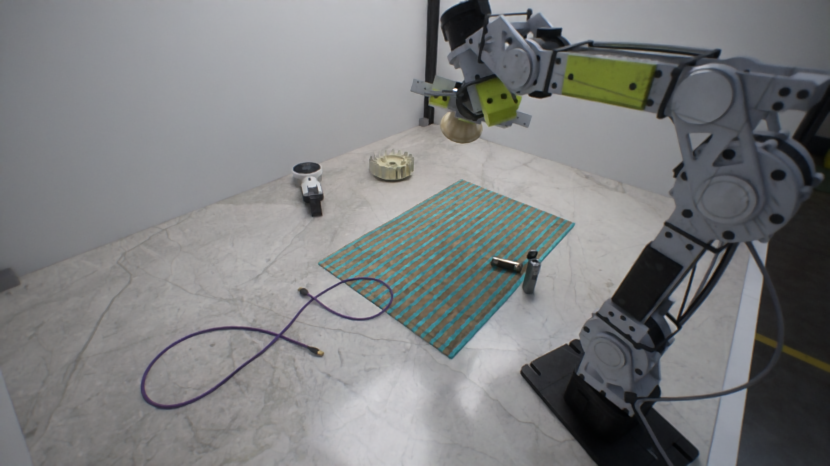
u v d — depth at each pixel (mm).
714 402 571
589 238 910
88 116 729
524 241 885
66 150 724
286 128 1064
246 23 880
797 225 2573
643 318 417
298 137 1105
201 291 726
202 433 511
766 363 1648
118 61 732
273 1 907
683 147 326
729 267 836
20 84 646
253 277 762
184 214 939
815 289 2050
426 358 619
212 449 495
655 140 1050
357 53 1150
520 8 1134
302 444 503
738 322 708
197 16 802
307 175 1047
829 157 3335
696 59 318
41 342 621
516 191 1088
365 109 1261
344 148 1256
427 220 944
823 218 2659
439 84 607
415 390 572
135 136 800
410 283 757
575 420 531
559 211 1006
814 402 1503
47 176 717
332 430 519
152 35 757
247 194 1027
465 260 821
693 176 328
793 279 2112
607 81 358
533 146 1291
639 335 420
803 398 1516
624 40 1001
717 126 303
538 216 975
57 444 494
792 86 268
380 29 1182
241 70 912
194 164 912
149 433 509
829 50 782
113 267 773
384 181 1113
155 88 794
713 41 890
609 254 861
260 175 1058
